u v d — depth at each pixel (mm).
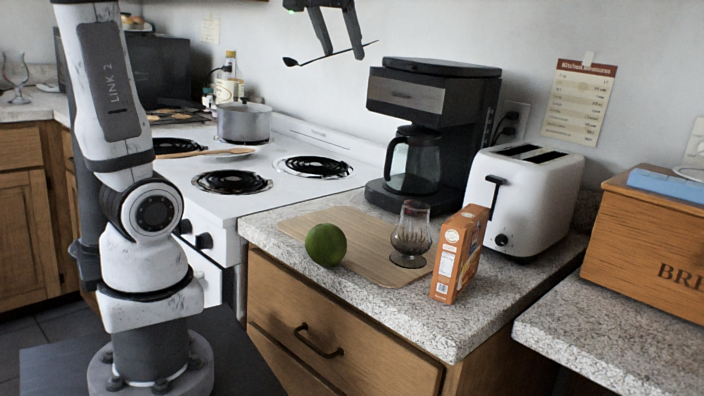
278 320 954
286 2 625
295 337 923
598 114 1033
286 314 929
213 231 1003
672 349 675
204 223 1024
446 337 653
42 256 1899
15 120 1678
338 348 829
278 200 1088
